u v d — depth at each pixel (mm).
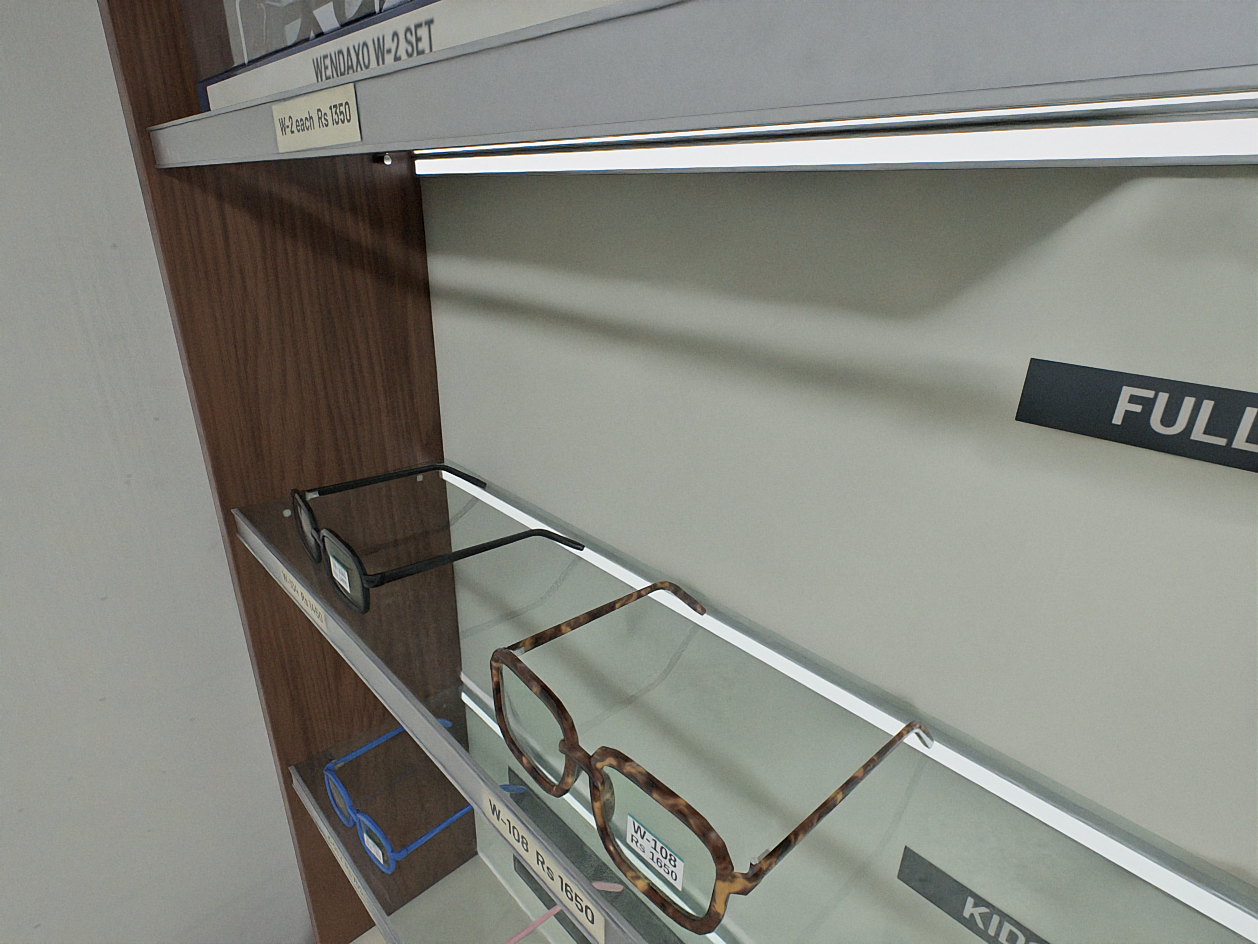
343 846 520
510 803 260
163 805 649
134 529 564
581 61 136
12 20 433
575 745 238
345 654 372
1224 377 209
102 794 608
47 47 447
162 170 412
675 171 334
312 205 475
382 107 198
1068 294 233
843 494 318
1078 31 79
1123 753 257
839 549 327
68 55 455
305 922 809
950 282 260
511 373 497
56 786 580
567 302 430
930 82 91
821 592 341
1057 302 236
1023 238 239
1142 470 230
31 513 514
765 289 321
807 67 103
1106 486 239
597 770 229
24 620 530
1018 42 83
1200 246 205
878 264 279
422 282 547
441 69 172
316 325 500
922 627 305
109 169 486
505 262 468
